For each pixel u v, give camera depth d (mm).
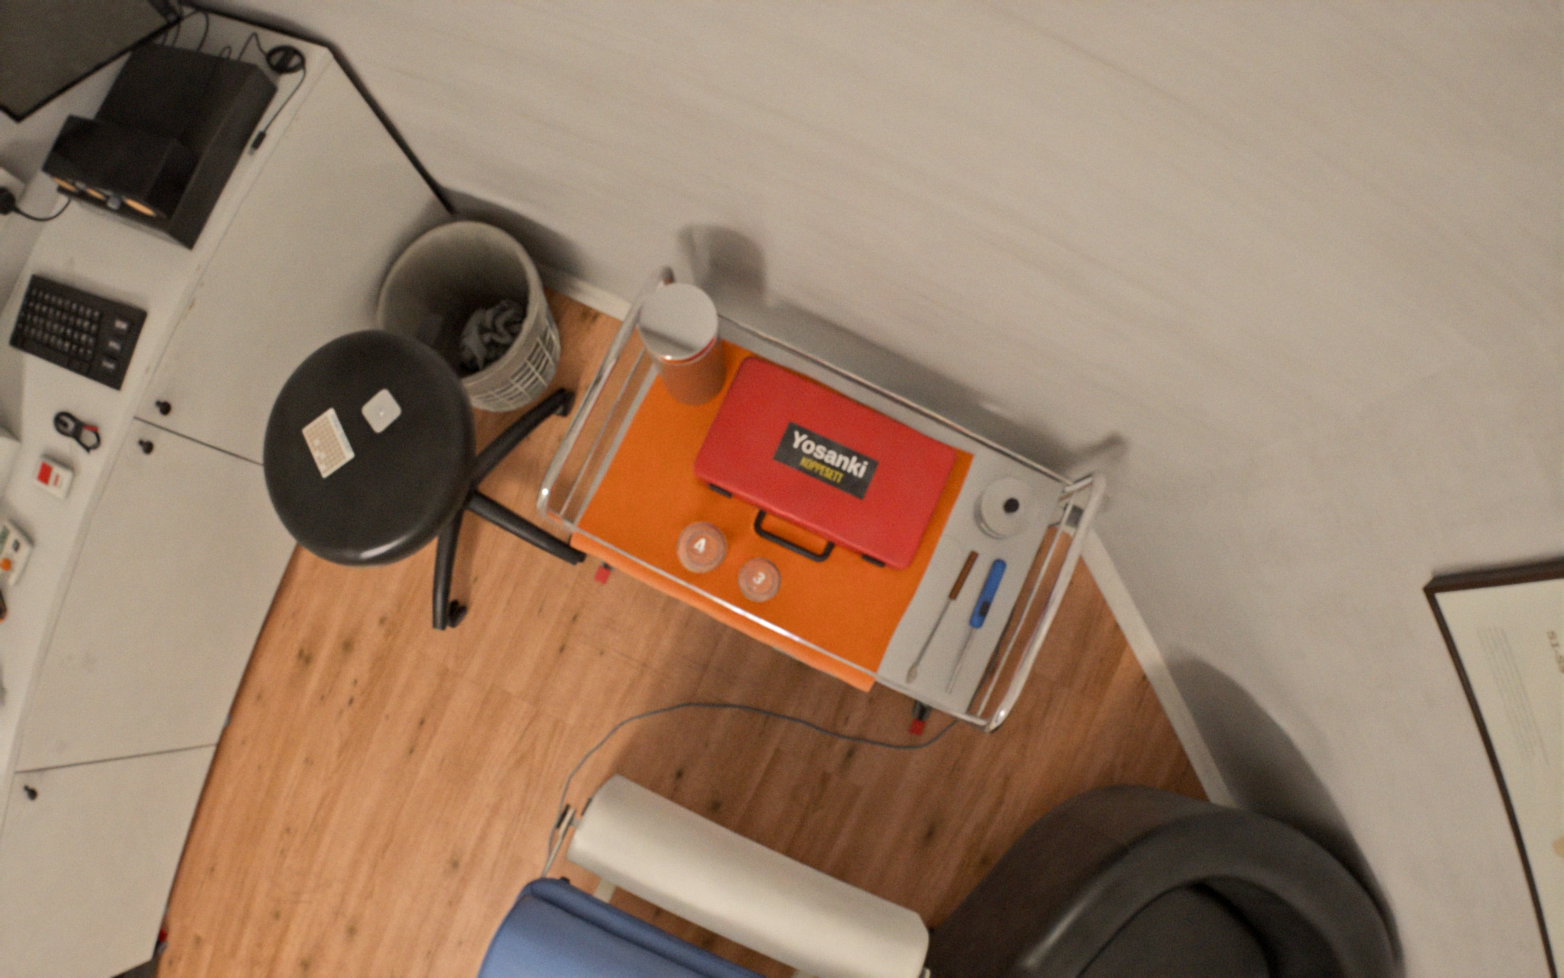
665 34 908
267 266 1370
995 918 1532
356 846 1916
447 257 1822
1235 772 1792
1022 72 718
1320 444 1032
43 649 1132
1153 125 696
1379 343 792
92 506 1161
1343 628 1160
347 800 1930
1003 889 1610
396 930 1890
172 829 1688
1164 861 1306
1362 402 911
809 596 1492
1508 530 754
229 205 1208
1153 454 1404
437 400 1401
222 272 1264
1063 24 636
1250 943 1519
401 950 1884
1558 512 671
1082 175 819
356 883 1904
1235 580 1426
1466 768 969
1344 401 933
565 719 1959
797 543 1503
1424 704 1024
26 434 1163
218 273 1255
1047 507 1514
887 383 1731
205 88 1145
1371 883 1357
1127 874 1312
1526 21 376
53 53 932
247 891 1895
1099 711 1958
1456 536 844
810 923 1238
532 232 1835
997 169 883
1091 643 1978
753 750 1951
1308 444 1058
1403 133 534
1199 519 1453
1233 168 689
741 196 1232
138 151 1053
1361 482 982
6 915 1137
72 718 1249
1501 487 742
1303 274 768
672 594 1505
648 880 1244
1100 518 1878
